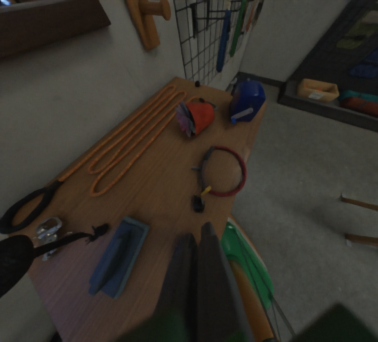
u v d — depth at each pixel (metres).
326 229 0.781
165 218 0.207
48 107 0.206
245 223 0.815
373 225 0.783
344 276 0.663
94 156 0.282
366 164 1.013
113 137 0.309
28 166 0.217
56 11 0.161
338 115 1.238
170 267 0.059
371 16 0.792
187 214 0.209
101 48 0.235
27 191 0.231
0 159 0.185
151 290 0.161
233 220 0.699
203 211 0.200
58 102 0.215
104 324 0.147
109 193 0.234
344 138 1.165
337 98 1.260
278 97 1.551
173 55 0.421
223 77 1.172
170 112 0.358
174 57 0.430
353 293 0.629
